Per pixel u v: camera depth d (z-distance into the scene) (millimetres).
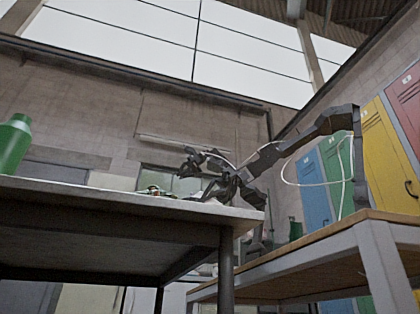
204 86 4543
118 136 3491
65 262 974
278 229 3490
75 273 1116
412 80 1538
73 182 2989
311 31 7402
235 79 5139
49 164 3014
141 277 1185
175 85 4344
